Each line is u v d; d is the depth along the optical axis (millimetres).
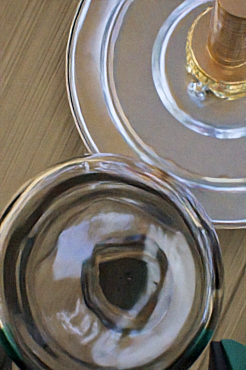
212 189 234
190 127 236
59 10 255
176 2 240
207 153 235
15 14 256
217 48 208
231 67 218
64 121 252
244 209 233
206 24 219
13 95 253
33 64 254
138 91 238
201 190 234
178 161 235
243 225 235
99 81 239
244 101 234
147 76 238
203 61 218
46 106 253
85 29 240
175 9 239
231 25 185
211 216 233
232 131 234
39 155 251
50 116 252
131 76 238
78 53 240
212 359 169
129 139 236
